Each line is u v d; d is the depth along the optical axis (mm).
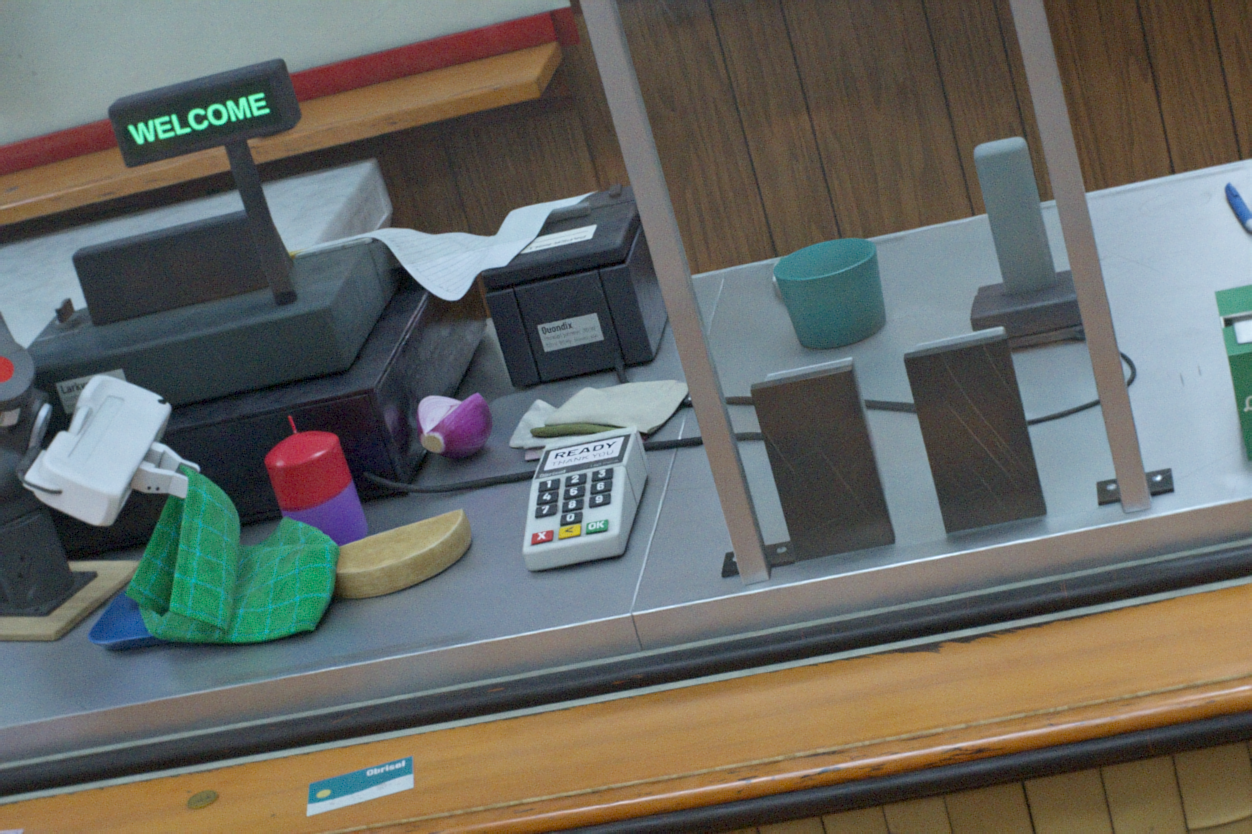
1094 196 2742
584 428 2448
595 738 2052
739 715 2025
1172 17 3877
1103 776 1951
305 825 2042
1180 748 1884
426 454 2559
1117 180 3984
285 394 2474
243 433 2464
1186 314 2380
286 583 2266
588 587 2177
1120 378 1997
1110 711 1889
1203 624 1962
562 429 2458
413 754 2107
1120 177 3982
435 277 2691
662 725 2043
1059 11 3895
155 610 2285
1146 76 3917
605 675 2107
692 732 2020
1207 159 3954
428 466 2528
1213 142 3943
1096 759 1893
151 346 2497
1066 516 2064
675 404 2486
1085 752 1892
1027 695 1935
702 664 2090
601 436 2348
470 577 2259
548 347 2628
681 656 2097
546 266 2598
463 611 2198
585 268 2597
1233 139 3937
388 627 2208
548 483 2278
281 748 2166
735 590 2099
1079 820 1966
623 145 1973
